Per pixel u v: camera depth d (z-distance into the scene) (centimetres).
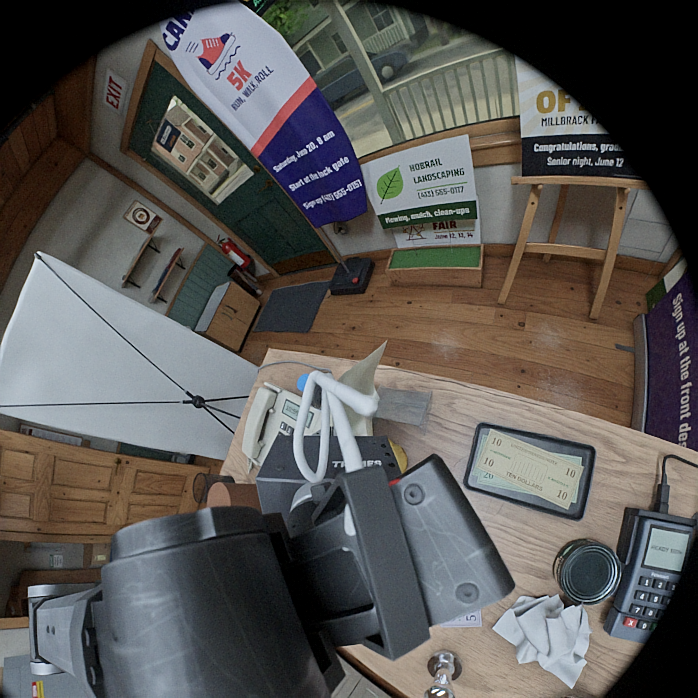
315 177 92.3
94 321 64.4
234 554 5.0
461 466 30.8
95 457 142.8
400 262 135.5
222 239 194.8
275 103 54.6
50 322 53.3
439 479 5.9
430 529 5.6
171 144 95.2
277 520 8.5
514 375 91.8
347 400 7.3
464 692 17.9
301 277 225.3
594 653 9.8
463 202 78.4
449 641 22.9
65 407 63.3
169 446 100.6
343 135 66.4
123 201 136.7
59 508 122.7
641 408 44.2
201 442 113.5
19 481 97.7
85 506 139.7
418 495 6.2
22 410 50.9
